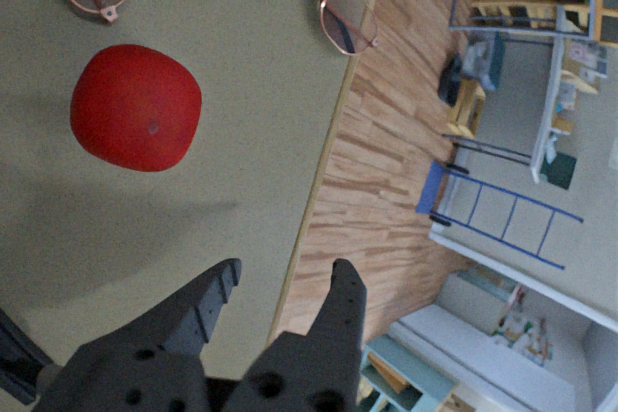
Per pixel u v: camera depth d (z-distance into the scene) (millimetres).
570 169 1465
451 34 1584
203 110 160
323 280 1588
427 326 2607
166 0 120
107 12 96
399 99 1455
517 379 1892
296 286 1458
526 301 4165
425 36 1417
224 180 187
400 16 1237
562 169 1500
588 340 2905
